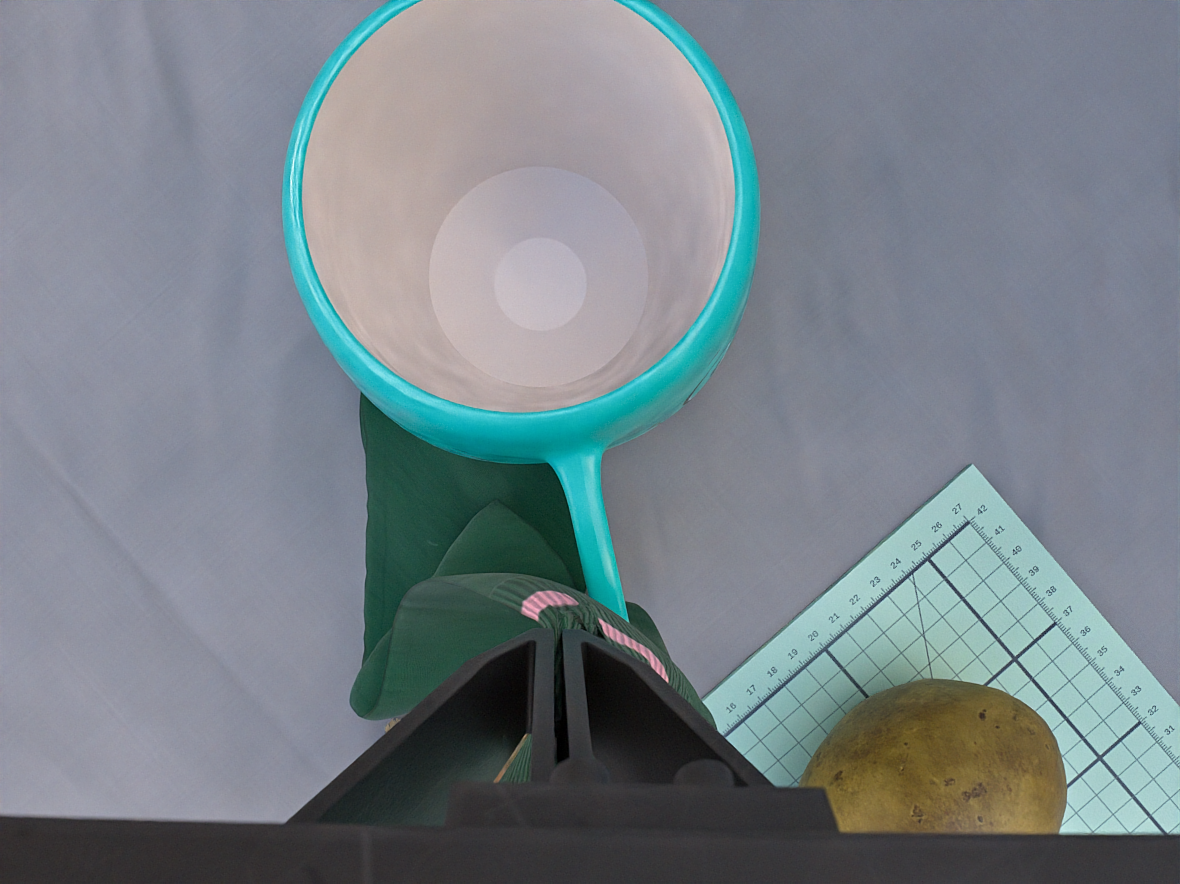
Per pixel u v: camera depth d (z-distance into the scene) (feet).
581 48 0.631
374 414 0.857
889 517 0.895
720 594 0.896
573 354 0.848
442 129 0.712
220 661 0.894
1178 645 0.902
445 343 0.811
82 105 0.875
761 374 0.889
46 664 0.892
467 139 0.746
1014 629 0.892
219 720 0.896
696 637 0.897
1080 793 0.898
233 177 0.878
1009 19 0.880
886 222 0.886
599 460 0.603
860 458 0.893
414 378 0.665
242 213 0.880
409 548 0.884
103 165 0.877
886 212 0.885
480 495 0.872
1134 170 0.886
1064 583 0.891
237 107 0.876
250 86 0.876
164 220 0.879
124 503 0.888
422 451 0.861
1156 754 0.897
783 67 0.880
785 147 0.882
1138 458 0.896
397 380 0.533
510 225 0.855
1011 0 0.880
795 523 0.894
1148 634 0.901
